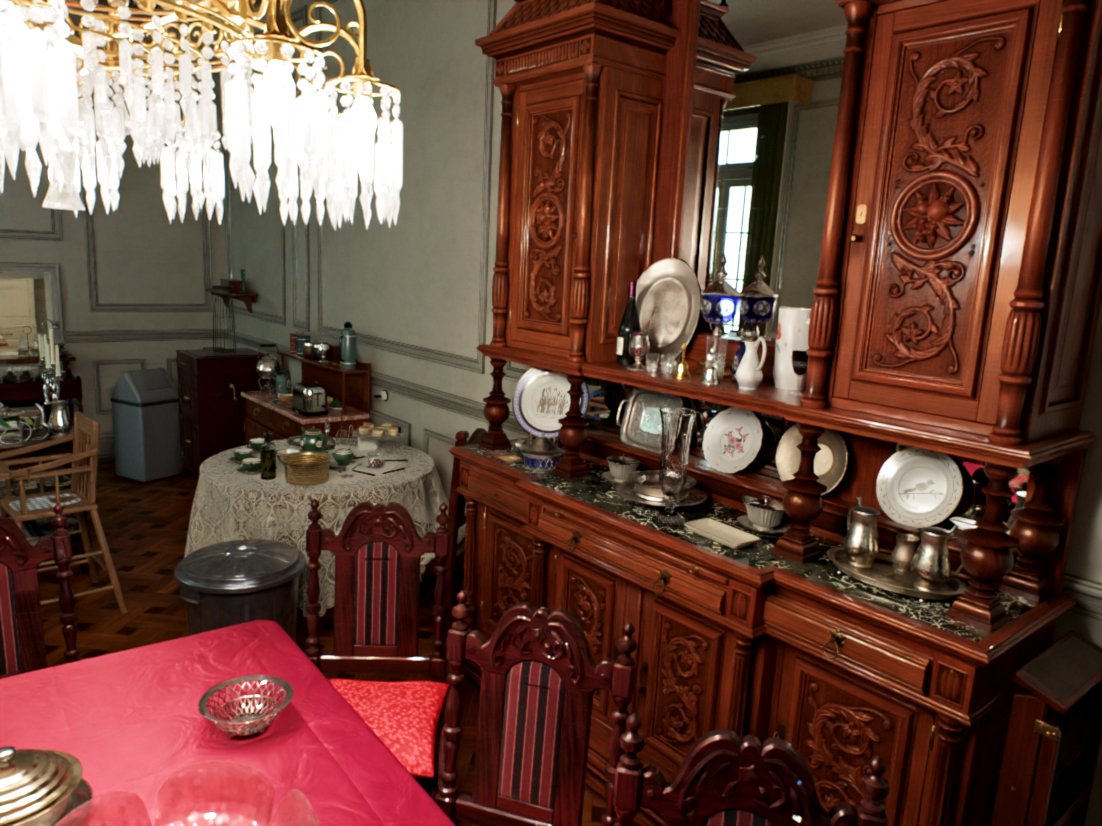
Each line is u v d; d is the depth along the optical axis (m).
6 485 3.818
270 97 0.882
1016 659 1.916
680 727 2.453
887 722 1.982
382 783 1.583
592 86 2.690
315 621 2.448
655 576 2.367
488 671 1.797
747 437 2.730
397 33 4.471
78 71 1.085
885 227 1.984
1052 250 1.707
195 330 7.013
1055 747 1.706
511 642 1.766
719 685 2.325
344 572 2.444
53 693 1.839
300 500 3.501
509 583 3.209
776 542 2.327
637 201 2.885
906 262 1.944
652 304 2.931
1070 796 1.916
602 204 2.788
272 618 3.129
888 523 2.249
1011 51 1.728
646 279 2.936
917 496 2.264
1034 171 1.721
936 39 1.847
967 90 1.811
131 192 6.521
